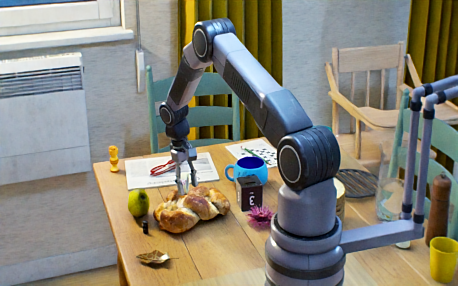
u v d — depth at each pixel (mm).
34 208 2845
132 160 2133
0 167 2647
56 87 2686
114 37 2698
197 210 1733
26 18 2647
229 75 1357
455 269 1563
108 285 2900
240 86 1329
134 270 1571
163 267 1582
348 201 1878
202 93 2580
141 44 2786
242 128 2836
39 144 2673
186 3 2628
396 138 2240
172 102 1614
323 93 3166
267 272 1296
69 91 2649
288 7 2966
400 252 1632
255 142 2264
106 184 1991
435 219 1618
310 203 1201
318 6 3016
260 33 2788
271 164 2088
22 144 2650
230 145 2243
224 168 2086
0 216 2804
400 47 2855
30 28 2685
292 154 1194
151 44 2801
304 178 1182
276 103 1251
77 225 2938
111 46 2745
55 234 2915
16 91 2636
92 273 2985
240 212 1825
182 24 2672
